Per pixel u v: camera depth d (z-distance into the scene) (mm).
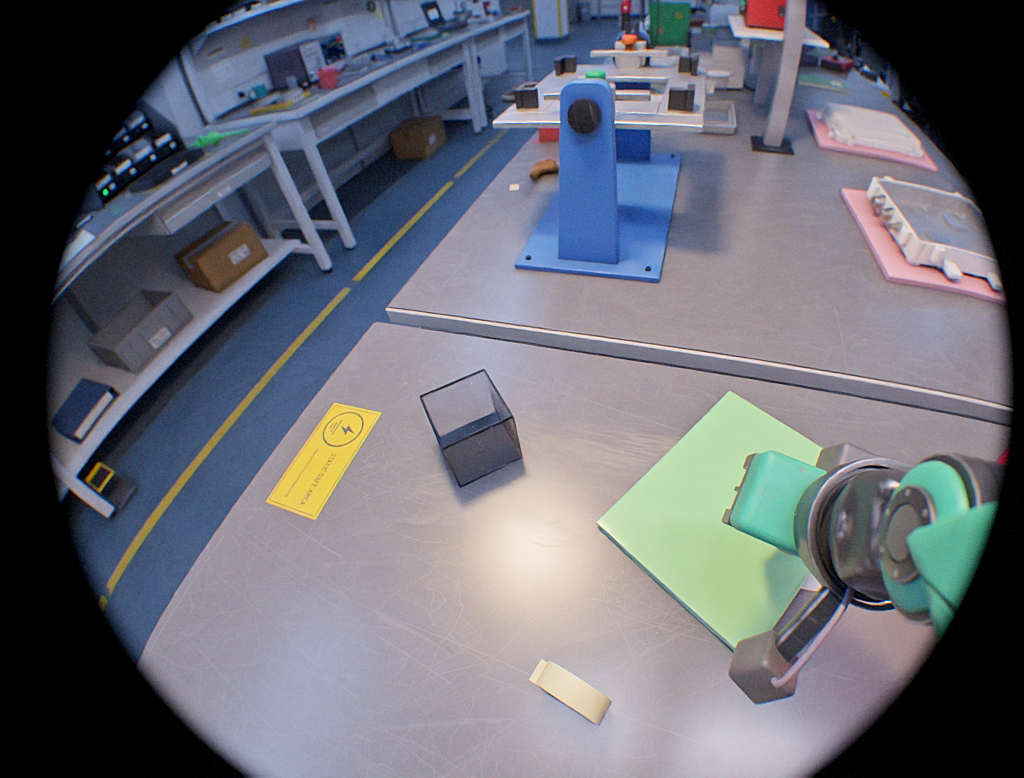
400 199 2974
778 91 869
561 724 301
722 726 286
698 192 835
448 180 3104
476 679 329
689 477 418
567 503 425
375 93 2425
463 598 374
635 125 542
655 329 579
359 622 366
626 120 548
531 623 354
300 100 2033
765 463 217
